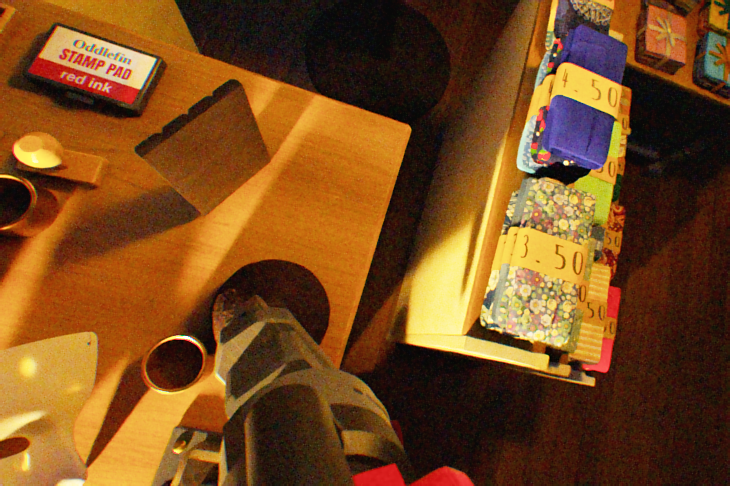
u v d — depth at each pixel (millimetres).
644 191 1747
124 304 458
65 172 455
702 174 1849
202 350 435
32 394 388
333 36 1507
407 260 1429
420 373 1361
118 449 430
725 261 1779
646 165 1723
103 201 474
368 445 220
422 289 992
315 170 544
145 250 474
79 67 481
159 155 350
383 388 1322
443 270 833
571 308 539
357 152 563
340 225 537
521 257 536
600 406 1495
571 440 1441
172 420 447
